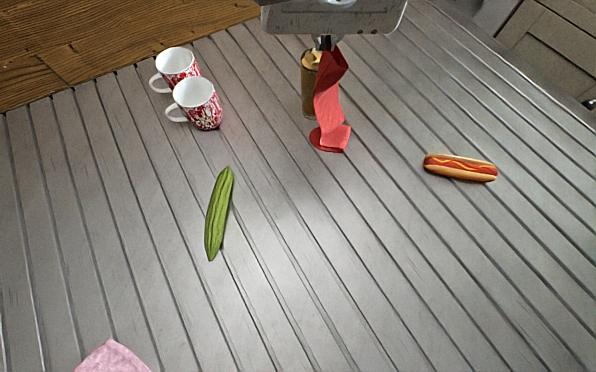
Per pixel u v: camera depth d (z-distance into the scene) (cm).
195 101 58.8
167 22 64.0
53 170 55.0
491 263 47.4
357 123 59.9
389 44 70.5
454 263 47.3
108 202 52.7
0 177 54.4
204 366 41.0
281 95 63.3
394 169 55.1
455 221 51.8
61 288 45.6
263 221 50.5
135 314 44.0
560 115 60.9
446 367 40.9
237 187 53.4
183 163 57.1
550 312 44.1
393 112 61.2
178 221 51.8
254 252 49.3
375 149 57.1
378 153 56.7
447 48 69.9
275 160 56.0
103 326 43.2
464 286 45.8
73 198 52.5
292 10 33.4
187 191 53.1
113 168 55.2
